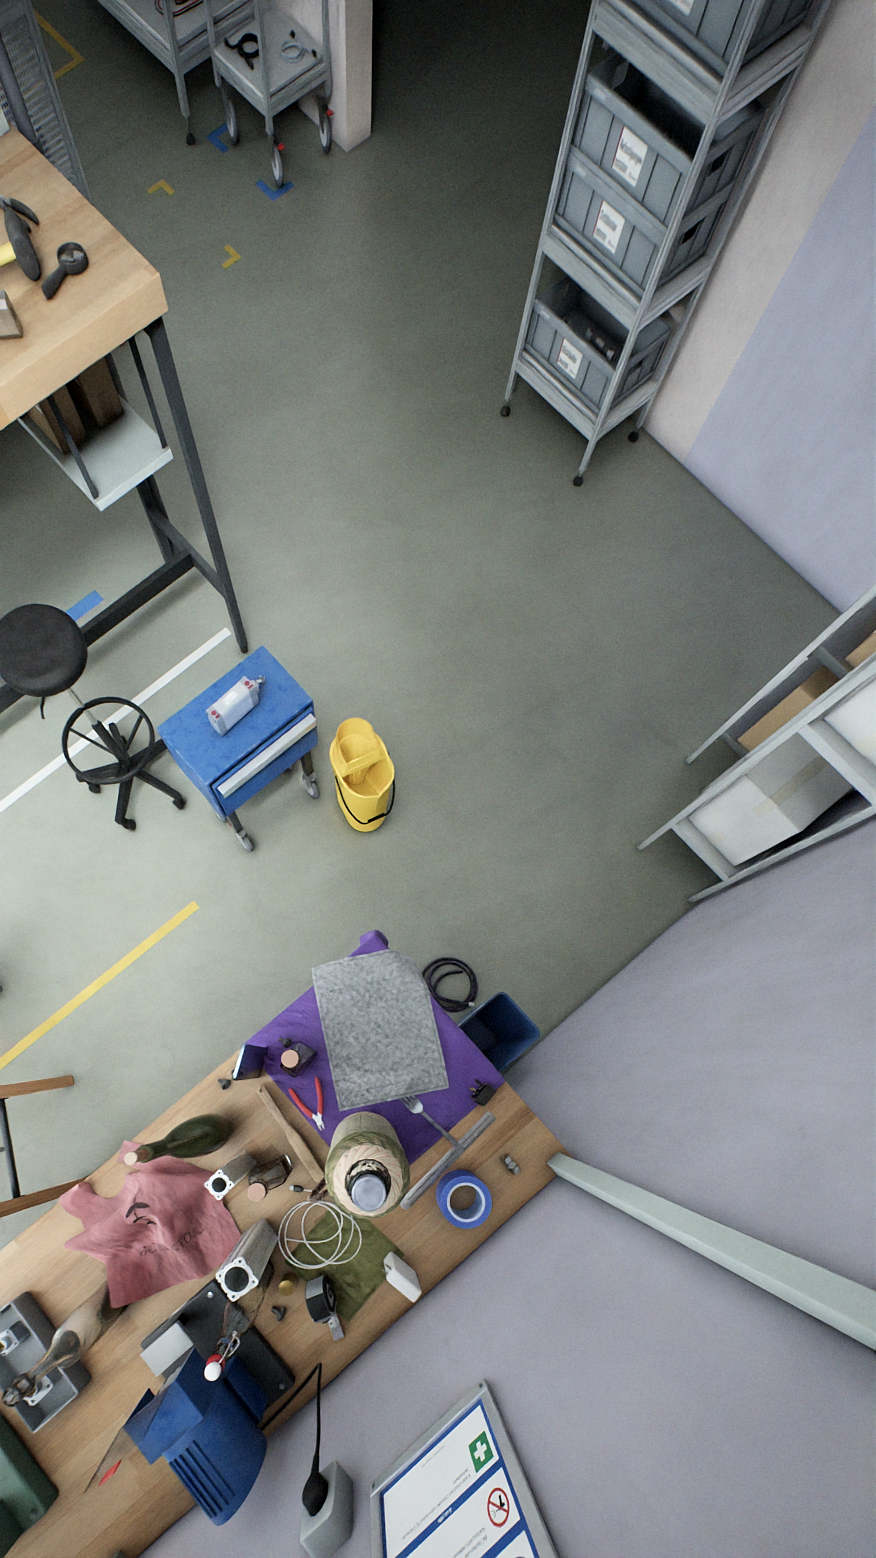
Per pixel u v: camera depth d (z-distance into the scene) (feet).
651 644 6.083
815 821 4.948
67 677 3.955
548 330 5.607
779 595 6.140
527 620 6.130
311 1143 2.650
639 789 5.888
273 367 6.542
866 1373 0.999
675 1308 1.443
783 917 3.404
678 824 5.153
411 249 6.722
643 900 5.746
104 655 6.124
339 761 5.079
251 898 5.784
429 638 6.115
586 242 4.911
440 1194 2.492
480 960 5.686
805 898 3.405
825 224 4.480
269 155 6.905
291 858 5.832
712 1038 2.675
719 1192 1.700
